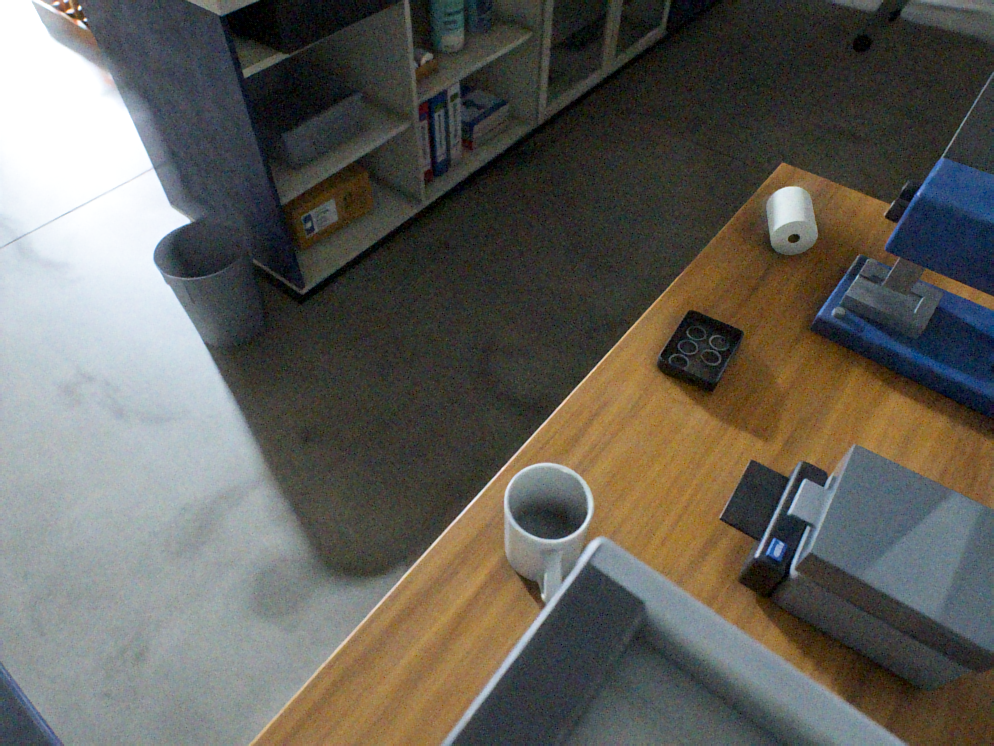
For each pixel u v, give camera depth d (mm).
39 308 2111
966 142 984
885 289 836
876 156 2667
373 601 1539
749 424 762
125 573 1576
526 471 611
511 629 617
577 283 2200
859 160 2649
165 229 2355
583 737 365
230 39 1431
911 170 2609
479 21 2257
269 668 1446
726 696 372
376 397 1903
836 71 3092
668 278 2218
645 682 382
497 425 1846
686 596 384
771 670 358
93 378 1938
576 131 2763
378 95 2062
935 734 565
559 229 2371
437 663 598
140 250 2285
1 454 1776
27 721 1284
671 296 889
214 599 1539
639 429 756
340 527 1653
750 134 2759
